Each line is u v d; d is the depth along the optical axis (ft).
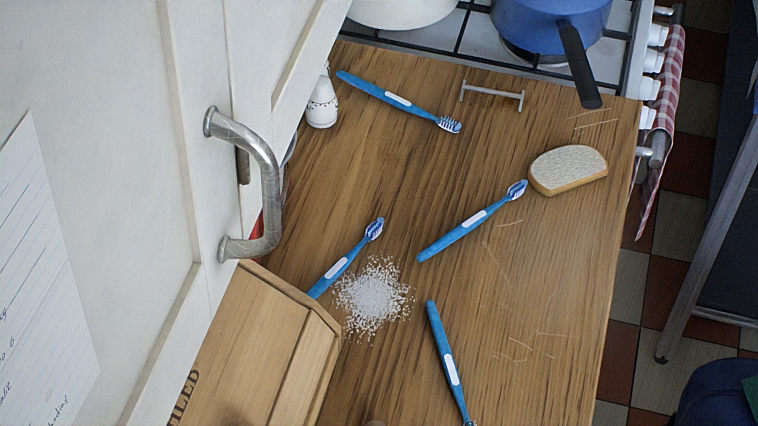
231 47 1.817
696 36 9.804
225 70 1.813
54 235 1.309
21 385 1.310
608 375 7.551
